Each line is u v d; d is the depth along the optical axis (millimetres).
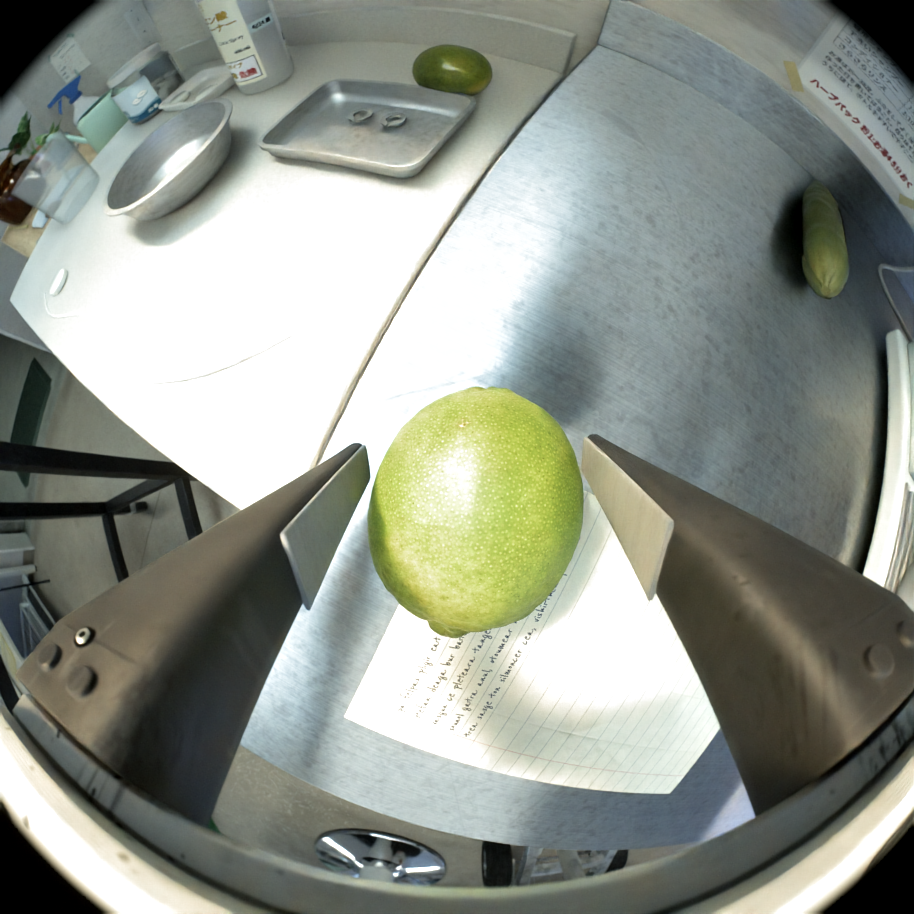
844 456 137
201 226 193
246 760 878
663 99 157
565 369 137
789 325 142
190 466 180
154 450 966
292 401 184
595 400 136
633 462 74
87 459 451
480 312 138
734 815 116
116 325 186
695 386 137
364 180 197
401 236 193
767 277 145
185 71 224
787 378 140
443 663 126
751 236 147
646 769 122
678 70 152
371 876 711
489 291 139
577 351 137
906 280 147
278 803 861
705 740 123
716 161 152
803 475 136
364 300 189
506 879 633
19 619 743
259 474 180
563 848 116
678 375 138
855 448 138
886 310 151
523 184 144
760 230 148
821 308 145
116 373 183
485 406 86
